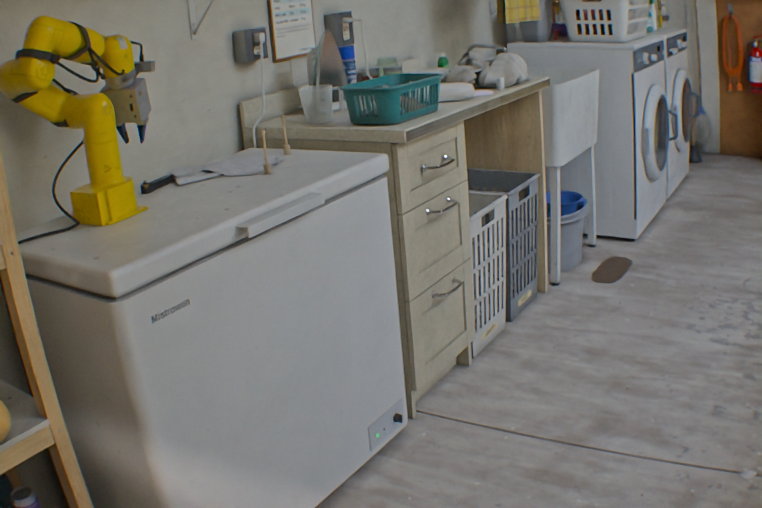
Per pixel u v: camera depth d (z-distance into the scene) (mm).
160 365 1456
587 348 2705
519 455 2125
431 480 2058
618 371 2515
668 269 3319
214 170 1985
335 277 1919
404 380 2351
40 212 1825
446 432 2289
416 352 2313
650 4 4276
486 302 2766
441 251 2398
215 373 1589
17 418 1407
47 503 1872
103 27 1924
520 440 2199
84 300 1408
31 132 1775
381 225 2071
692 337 2670
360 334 2036
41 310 1528
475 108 2420
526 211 2985
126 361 1396
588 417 2268
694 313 2858
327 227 1873
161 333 1453
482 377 2595
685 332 2716
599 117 3600
